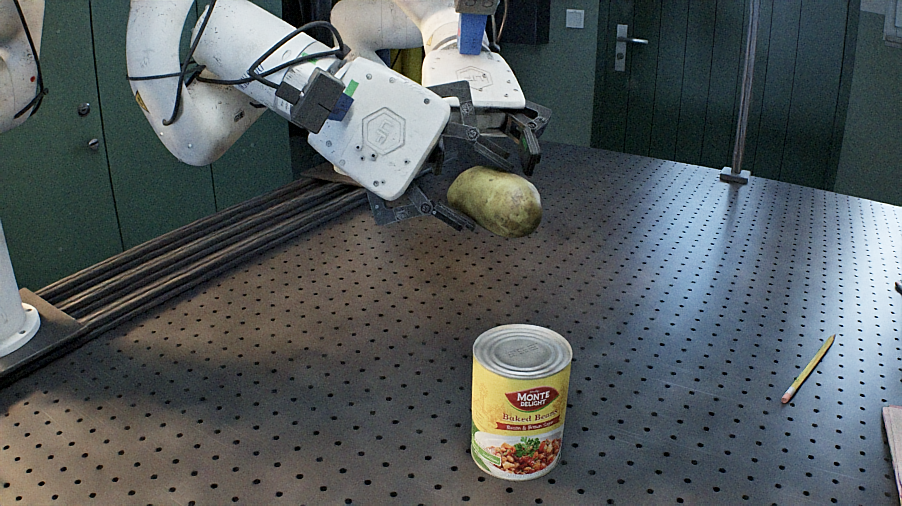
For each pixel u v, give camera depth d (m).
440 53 0.677
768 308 0.757
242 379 0.614
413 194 0.564
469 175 0.580
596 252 0.909
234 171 1.663
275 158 1.791
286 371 0.630
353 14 1.038
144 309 0.729
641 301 0.775
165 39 0.498
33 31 0.532
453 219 0.565
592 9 2.640
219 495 0.468
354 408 0.579
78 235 1.277
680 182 1.225
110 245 1.360
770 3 2.260
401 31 1.058
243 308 0.750
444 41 0.692
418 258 0.884
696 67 2.508
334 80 0.443
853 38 2.141
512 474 0.494
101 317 0.675
